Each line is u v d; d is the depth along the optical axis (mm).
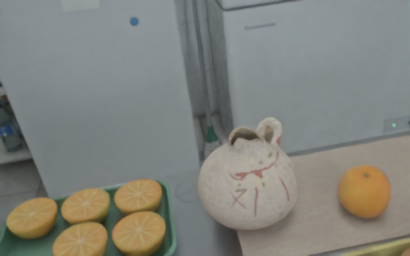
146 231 576
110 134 1788
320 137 2097
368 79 1970
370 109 2060
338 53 1875
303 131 2061
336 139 2120
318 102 1989
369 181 564
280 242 582
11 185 2225
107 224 650
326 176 692
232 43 1769
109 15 1537
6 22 1490
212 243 597
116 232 581
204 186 572
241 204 539
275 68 1861
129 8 1536
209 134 2151
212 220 636
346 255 512
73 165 1836
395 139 759
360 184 565
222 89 2170
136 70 1661
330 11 1768
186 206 669
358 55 1896
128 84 1686
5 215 697
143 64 1654
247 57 1812
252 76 1862
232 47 1778
